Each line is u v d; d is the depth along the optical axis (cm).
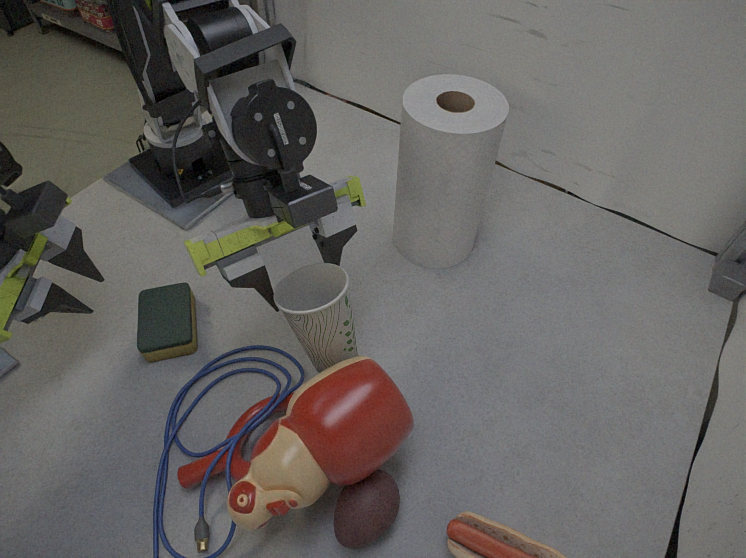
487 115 55.3
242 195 45.4
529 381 60.5
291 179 39.3
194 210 76.4
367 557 48.2
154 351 59.3
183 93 68.0
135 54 60.2
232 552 48.2
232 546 48.5
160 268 70.2
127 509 50.4
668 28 58.6
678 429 57.0
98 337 62.9
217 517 50.2
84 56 244.3
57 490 51.3
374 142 89.3
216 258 46.2
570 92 71.2
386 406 44.4
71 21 237.9
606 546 49.2
